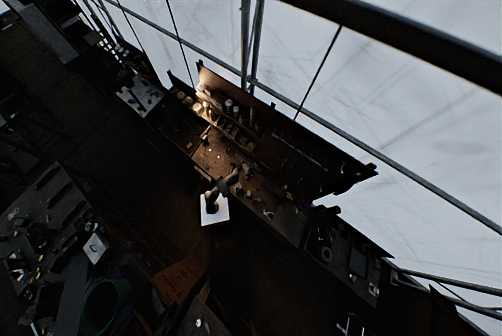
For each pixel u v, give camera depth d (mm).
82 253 1565
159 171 2954
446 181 1020
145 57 2026
